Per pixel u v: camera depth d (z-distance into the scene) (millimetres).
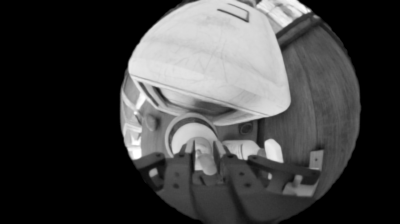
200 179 287
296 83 418
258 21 251
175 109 257
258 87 138
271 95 150
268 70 165
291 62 465
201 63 102
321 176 190
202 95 143
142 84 123
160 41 79
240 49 143
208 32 121
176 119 150
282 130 430
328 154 209
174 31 90
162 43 78
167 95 201
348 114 172
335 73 236
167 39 86
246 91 131
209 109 269
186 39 100
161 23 75
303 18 355
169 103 262
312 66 346
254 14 276
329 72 264
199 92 130
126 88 584
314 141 280
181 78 102
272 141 229
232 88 124
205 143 123
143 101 808
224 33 138
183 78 103
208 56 109
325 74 283
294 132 371
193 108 280
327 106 265
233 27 158
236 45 142
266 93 145
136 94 742
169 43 86
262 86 143
